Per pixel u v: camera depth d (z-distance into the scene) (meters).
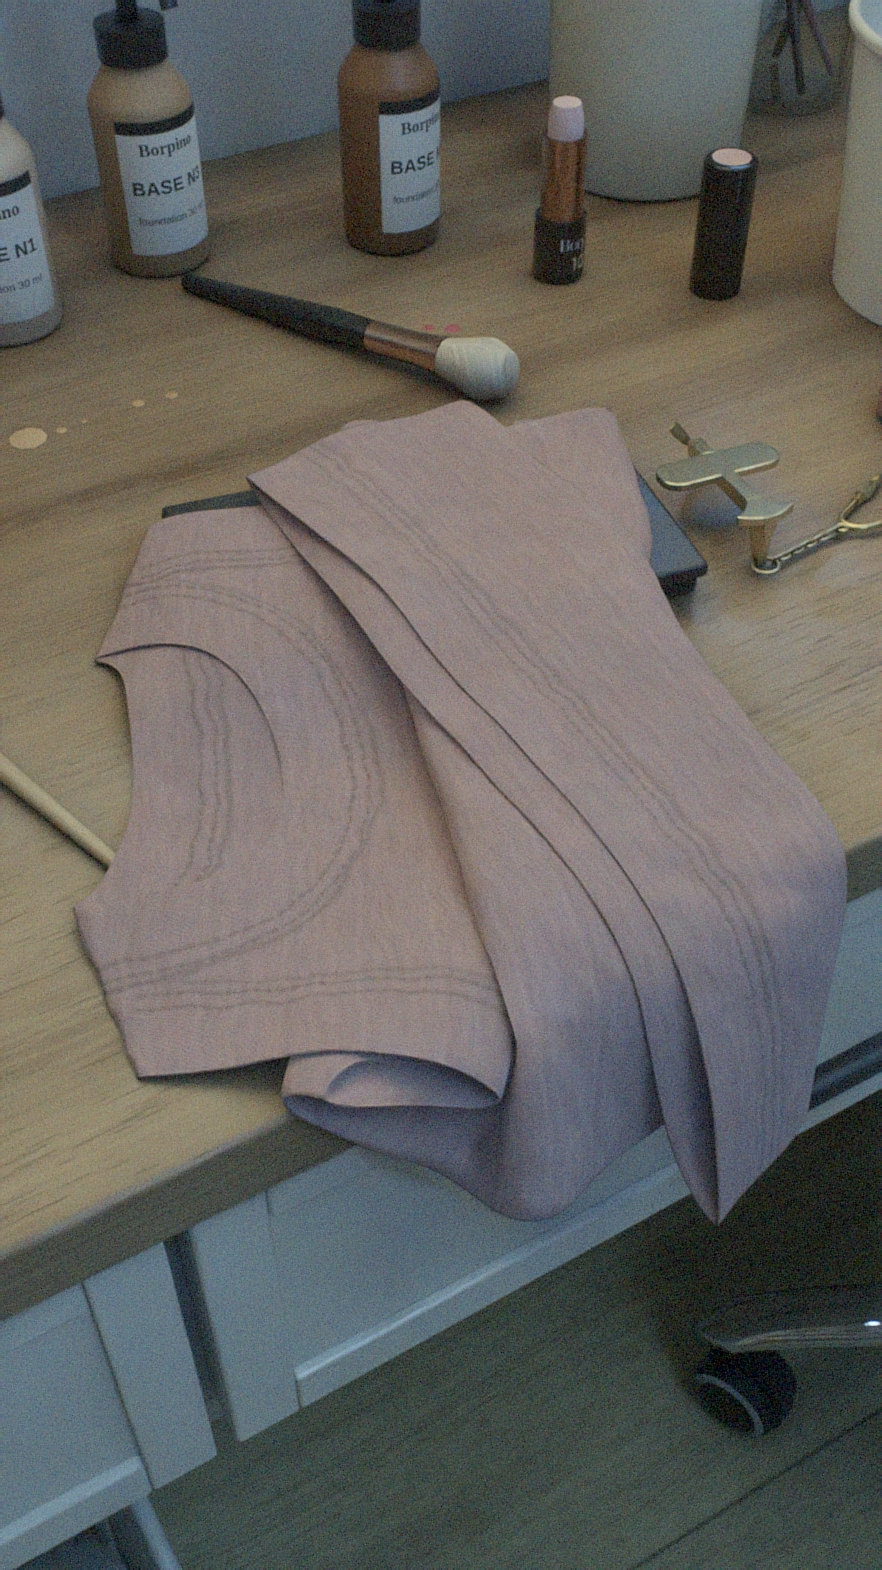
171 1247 0.399
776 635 0.456
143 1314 0.377
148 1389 0.402
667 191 0.645
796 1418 1.080
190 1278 0.401
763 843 0.389
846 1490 1.047
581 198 0.582
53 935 0.379
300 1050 0.342
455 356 0.535
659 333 0.576
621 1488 1.048
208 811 0.406
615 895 0.372
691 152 0.635
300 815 0.403
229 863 0.392
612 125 0.628
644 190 0.644
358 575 0.435
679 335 0.574
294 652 0.428
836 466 0.515
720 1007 0.376
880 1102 1.257
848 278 0.583
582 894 0.369
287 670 0.425
